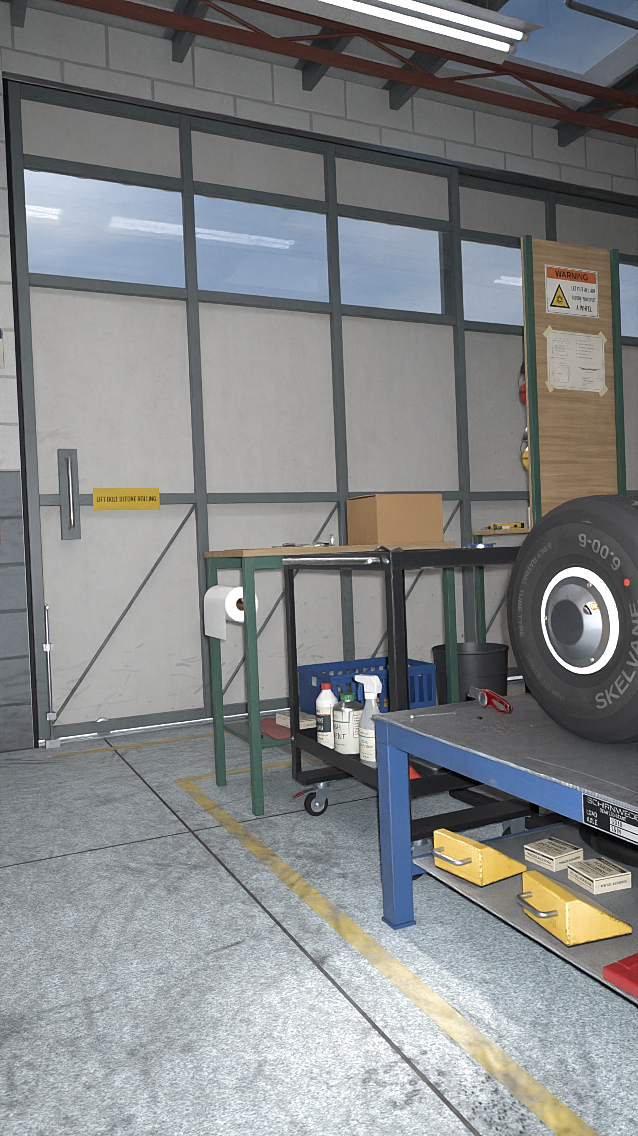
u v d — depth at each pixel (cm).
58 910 188.4
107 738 365.2
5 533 346.1
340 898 188.8
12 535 347.2
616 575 133.6
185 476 384.4
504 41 325.5
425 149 434.5
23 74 348.8
